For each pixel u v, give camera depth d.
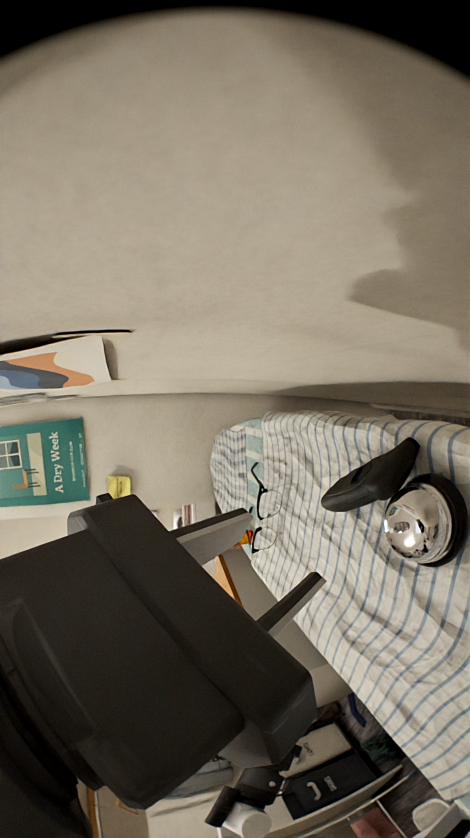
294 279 0.088
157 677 0.068
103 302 0.107
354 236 0.054
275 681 0.074
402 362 0.215
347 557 0.367
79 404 0.880
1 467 0.845
